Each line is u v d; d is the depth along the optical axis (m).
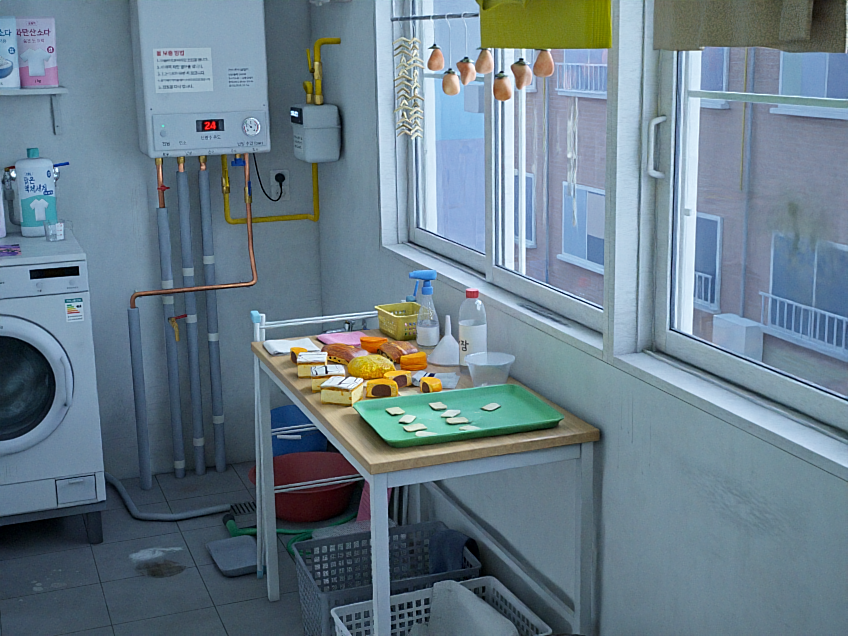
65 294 3.811
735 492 2.211
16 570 3.865
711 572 2.313
